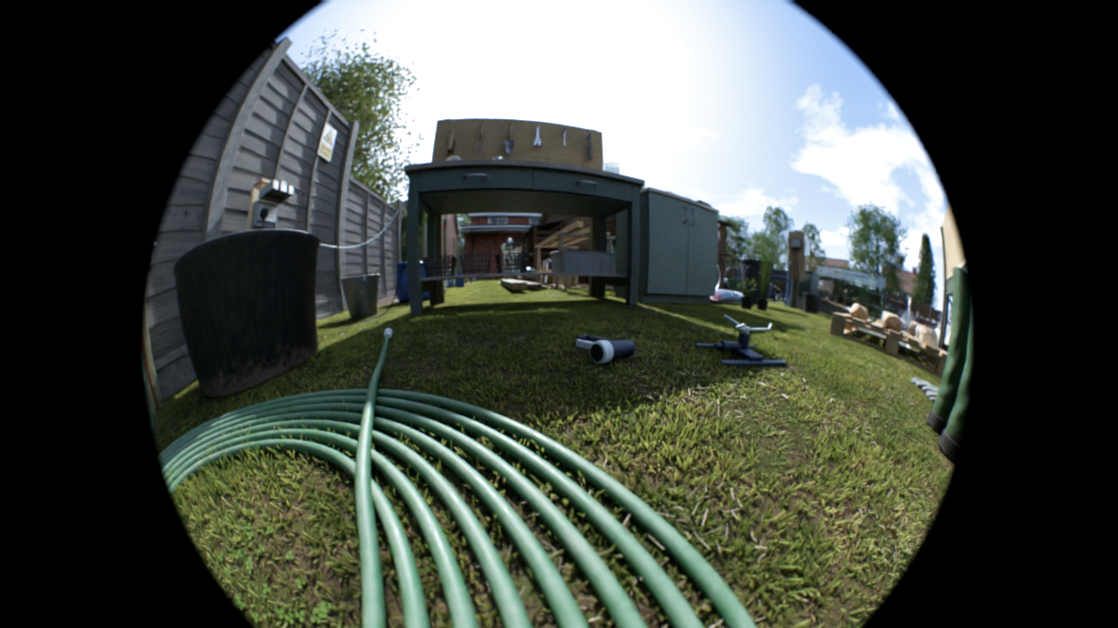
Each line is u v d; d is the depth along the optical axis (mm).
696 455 230
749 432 265
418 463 208
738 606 64
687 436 276
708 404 336
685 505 177
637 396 375
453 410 335
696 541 137
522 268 1494
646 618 84
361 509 129
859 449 149
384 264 2925
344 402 311
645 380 436
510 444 253
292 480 139
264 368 322
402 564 102
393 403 323
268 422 200
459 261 10400
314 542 92
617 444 263
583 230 2847
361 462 173
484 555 125
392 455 232
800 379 401
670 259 1666
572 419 331
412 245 1129
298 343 446
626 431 298
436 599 92
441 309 1369
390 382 420
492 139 1487
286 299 381
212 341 166
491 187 1158
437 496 188
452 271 1420
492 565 118
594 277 2072
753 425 278
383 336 729
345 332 859
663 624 77
